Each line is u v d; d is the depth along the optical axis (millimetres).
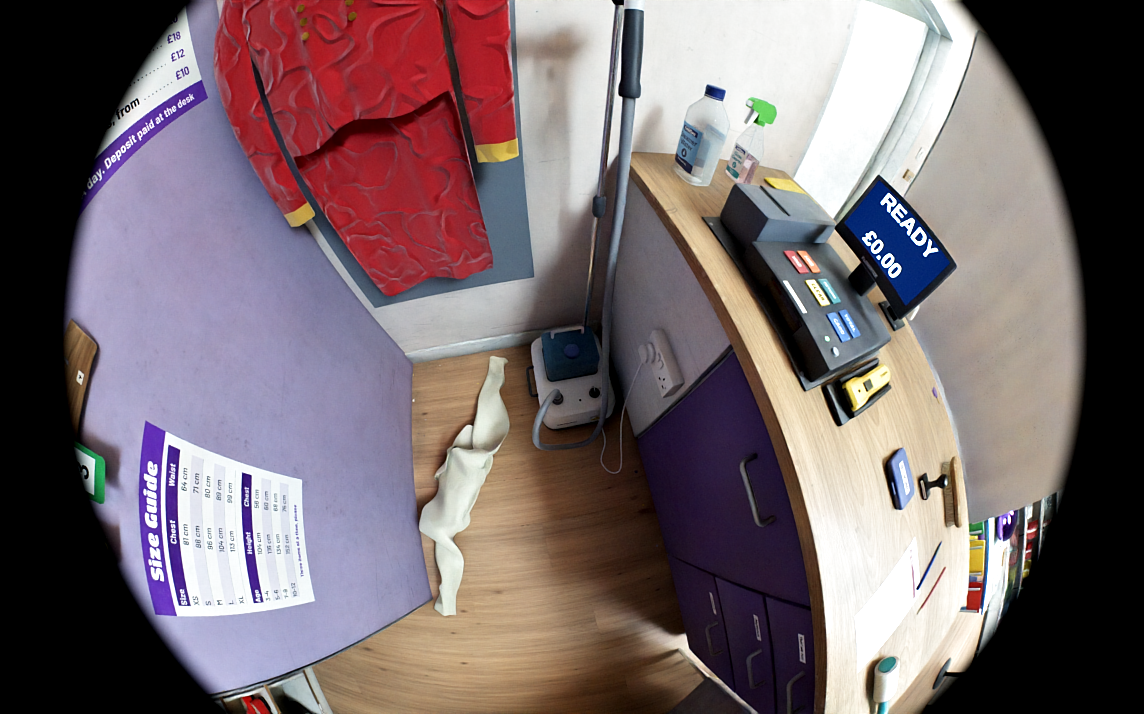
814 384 327
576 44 398
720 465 493
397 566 661
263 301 402
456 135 446
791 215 387
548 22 345
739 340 375
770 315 386
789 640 214
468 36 268
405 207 560
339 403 667
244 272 337
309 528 386
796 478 269
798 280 367
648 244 676
